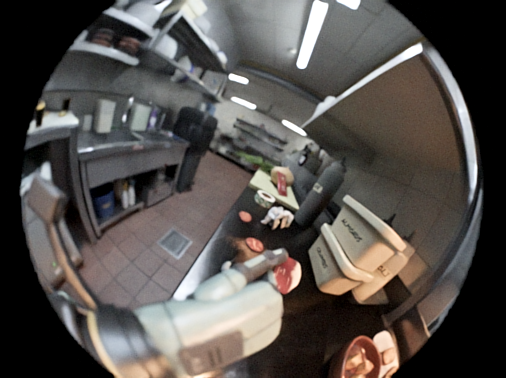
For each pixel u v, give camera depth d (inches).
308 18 18.18
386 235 4.71
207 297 2.34
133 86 24.92
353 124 18.94
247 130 171.63
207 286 2.67
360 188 24.38
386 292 7.47
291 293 6.78
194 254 40.54
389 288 7.43
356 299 6.20
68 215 14.22
